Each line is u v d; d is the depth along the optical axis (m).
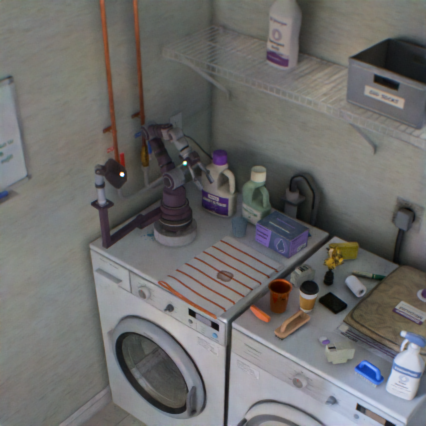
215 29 2.671
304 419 2.386
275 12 2.249
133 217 2.800
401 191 2.566
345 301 2.464
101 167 2.231
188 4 2.505
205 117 2.924
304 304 2.381
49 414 3.065
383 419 2.155
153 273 2.553
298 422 2.393
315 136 2.671
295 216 2.927
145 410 3.197
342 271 2.582
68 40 2.160
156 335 2.673
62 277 2.697
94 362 3.151
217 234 2.728
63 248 2.621
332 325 2.376
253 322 2.379
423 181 2.481
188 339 2.616
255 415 2.538
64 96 2.262
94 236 2.731
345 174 2.686
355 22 2.285
